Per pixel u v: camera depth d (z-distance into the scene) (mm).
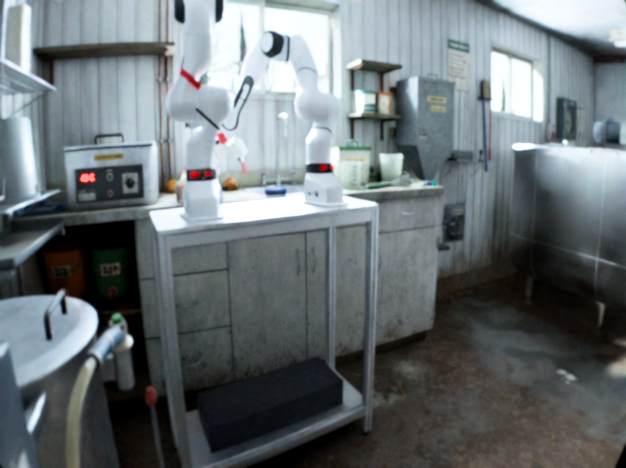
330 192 1481
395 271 2274
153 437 1628
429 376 2120
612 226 2053
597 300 2272
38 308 706
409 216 2264
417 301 2385
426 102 2584
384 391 2010
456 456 1501
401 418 1785
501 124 3407
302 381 1646
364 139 2778
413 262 2326
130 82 2076
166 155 2226
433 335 2603
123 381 721
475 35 3131
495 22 3226
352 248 2123
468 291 3362
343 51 2620
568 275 2436
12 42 1142
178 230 1127
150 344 1724
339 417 1590
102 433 661
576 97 3993
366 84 2731
